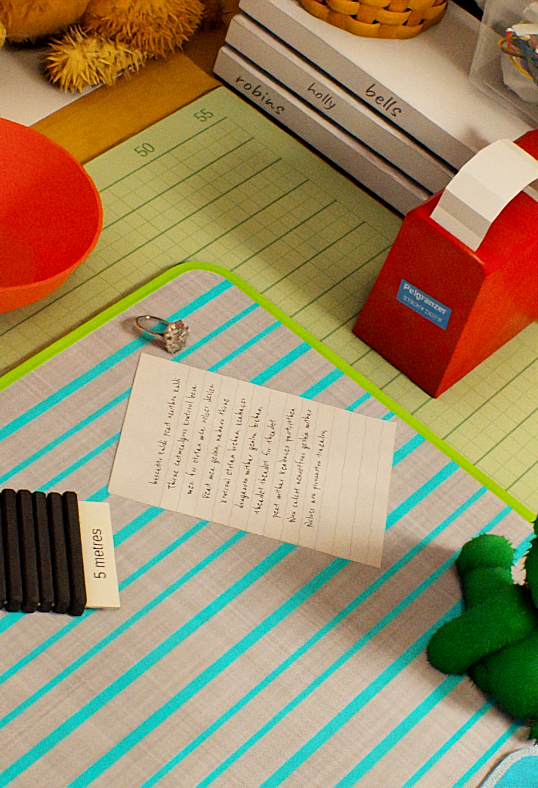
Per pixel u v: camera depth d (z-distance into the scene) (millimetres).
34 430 913
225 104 1112
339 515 926
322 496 931
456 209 941
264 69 1105
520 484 975
